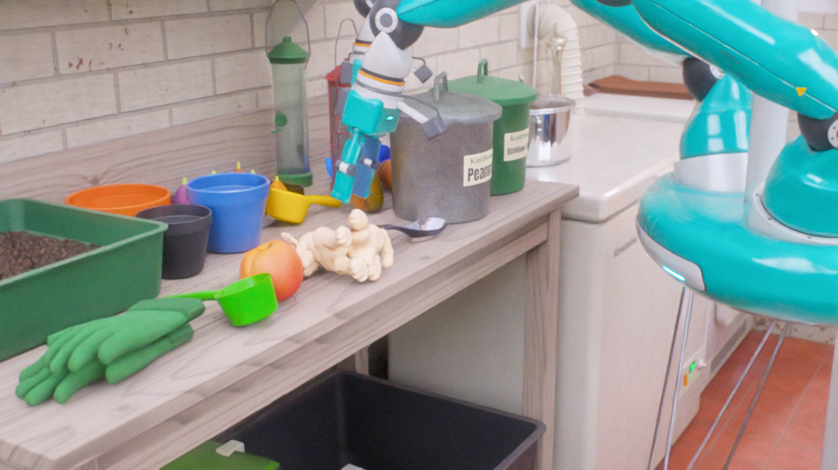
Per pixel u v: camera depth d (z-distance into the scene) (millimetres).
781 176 1265
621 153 2307
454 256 1497
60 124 1543
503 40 2772
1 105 1449
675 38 1178
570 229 1984
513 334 2116
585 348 2035
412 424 2113
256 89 1920
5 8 1432
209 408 1121
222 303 1178
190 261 1365
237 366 1100
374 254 1349
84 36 1557
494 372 2166
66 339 1027
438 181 1601
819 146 1217
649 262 2240
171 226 1329
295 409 2071
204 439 1122
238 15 1848
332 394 2179
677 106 2945
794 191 1244
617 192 1987
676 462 2626
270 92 1957
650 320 2311
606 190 1970
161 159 1684
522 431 1976
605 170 2139
